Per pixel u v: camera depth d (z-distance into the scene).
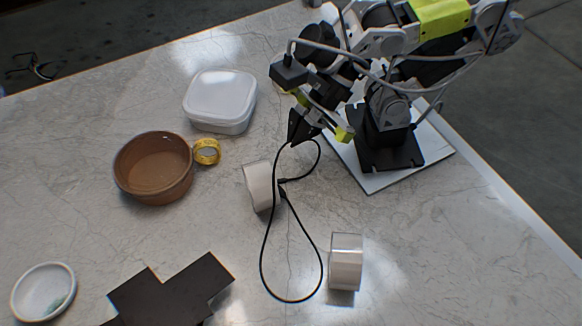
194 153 0.827
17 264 0.753
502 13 0.623
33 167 0.871
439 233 0.771
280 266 0.741
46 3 2.702
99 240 0.776
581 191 1.860
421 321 0.685
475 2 0.623
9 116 0.951
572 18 2.520
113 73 1.024
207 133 0.913
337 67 0.653
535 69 2.289
